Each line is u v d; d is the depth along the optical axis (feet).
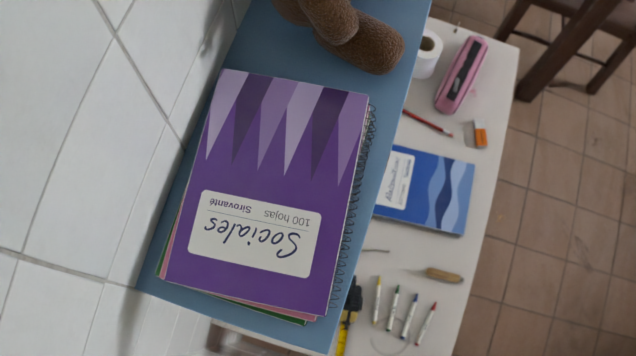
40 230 0.949
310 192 1.626
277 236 1.589
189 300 1.618
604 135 5.786
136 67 1.174
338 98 1.709
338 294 1.636
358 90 1.815
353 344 3.171
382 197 3.383
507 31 5.278
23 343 0.963
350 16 1.529
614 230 5.481
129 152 1.290
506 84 3.656
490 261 5.366
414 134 3.532
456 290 3.269
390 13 1.903
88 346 1.340
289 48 1.852
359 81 1.824
